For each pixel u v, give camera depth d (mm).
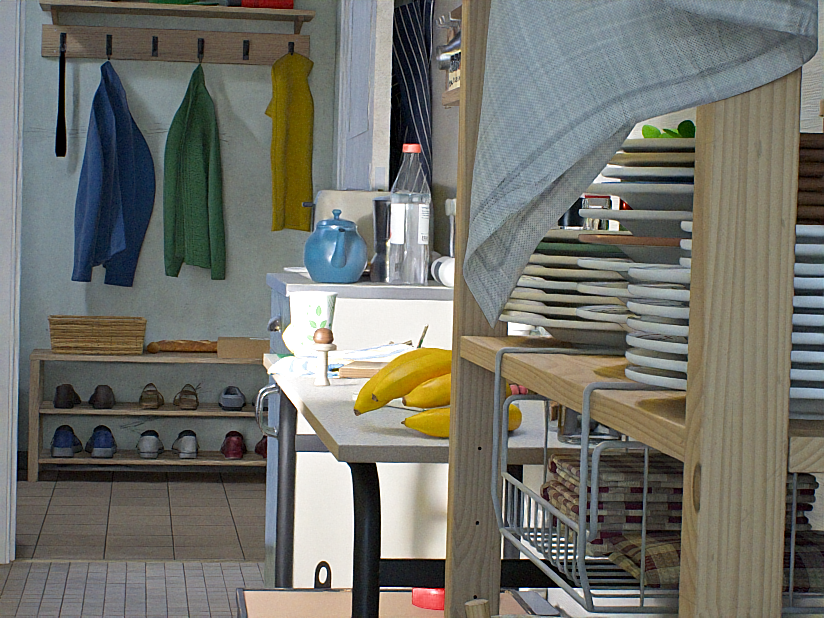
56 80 7457
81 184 7417
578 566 1202
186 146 7423
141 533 6125
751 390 958
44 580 5314
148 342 7554
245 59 7524
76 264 7418
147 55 7478
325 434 2226
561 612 3355
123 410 7214
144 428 7569
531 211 986
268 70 7561
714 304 954
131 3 7233
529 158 919
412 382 2183
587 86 923
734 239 953
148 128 7512
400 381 2177
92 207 7319
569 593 1255
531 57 923
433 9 4990
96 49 7451
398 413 2424
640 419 1082
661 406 1101
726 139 950
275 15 7355
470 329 1698
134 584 5295
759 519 962
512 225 981
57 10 7354
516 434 2228
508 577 2163
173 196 7409
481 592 1711
